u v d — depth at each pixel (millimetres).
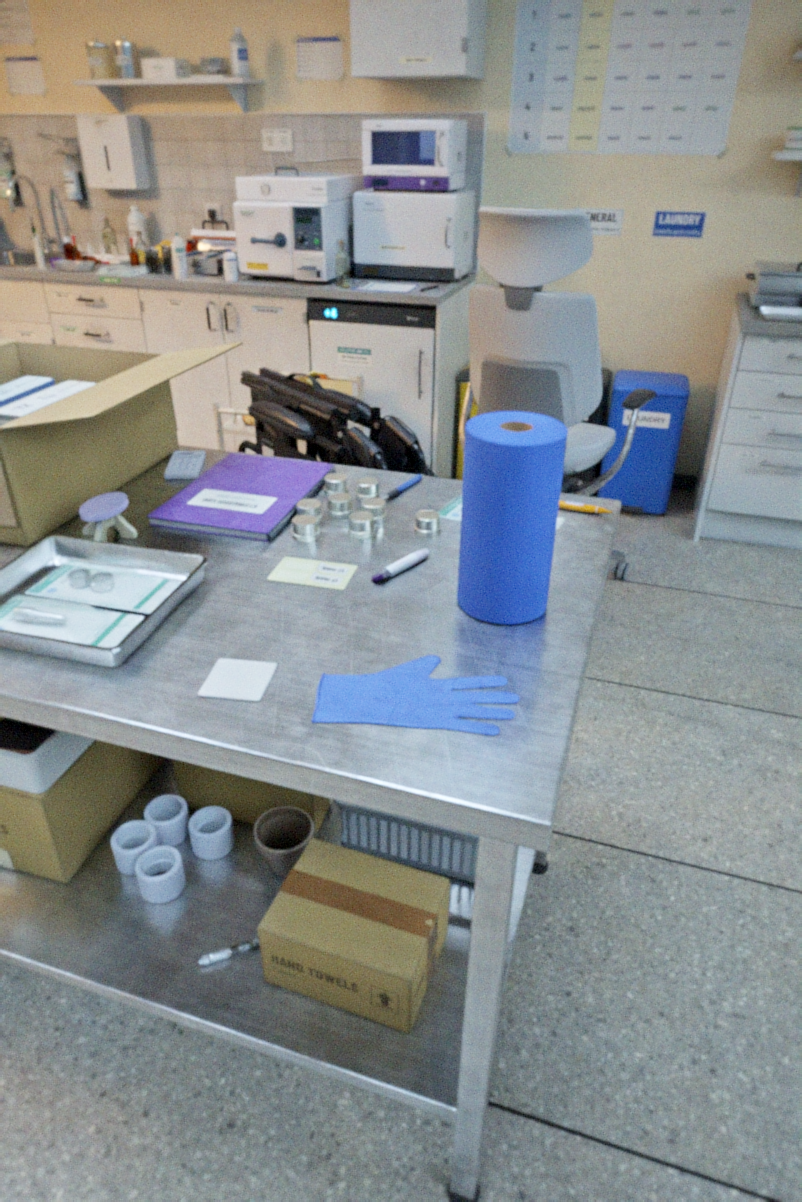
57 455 1276
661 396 3214
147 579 1151
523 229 2209
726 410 2971
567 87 3101
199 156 3678
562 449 958
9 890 1488
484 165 3327
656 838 1908
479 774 813
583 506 1353
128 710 901
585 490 2713
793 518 3085
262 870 1528
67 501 1316
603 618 2755
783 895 1767
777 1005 1547
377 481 1401
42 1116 1373
